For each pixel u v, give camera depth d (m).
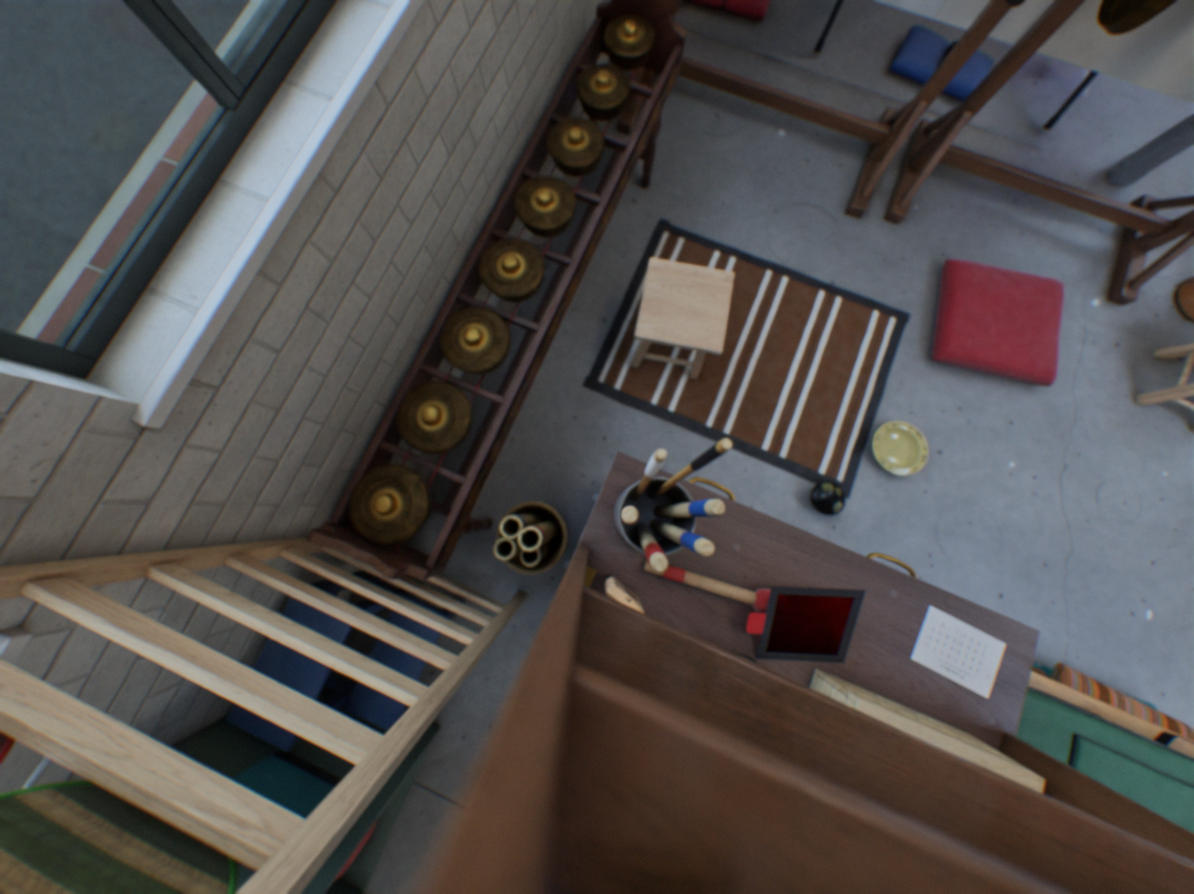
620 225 1.803
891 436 1.623
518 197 1.200
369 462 1.131
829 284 1.749
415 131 0.945
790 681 0.388
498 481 1.617
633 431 1.647
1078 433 1.634
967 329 1.610
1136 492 1.593
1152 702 1.467
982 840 0.362
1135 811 0.553
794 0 2.004
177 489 0.755
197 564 0.805
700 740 0.188
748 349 1.696
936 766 0.372
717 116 1.895
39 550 0.598
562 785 0.185
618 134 1.882
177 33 0.593
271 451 0.923
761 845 0.180
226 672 0.553
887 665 0.755
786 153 1.859
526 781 0.104
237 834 0.373
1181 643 1.500
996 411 1.651
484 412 1.664
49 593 0.557
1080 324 1.711
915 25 1.896
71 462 0.592
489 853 0.080
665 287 1.399
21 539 0.573
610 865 0.179
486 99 1.137
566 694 0.162
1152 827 0.534
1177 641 1.501
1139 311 1.719
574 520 1.589
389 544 1.035
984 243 1.777
